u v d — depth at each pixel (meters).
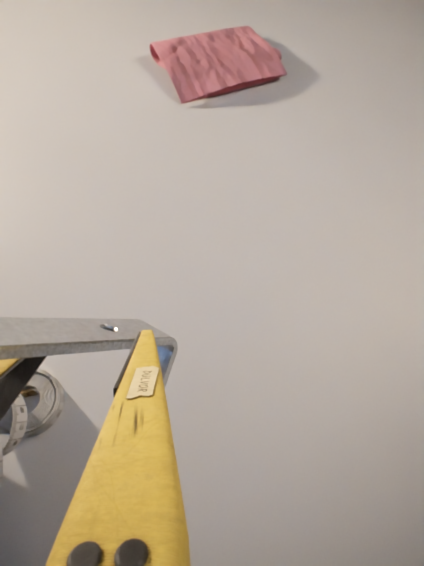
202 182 0.365
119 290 0.303
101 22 0.476
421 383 0.288
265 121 0.414
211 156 0.382
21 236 0.319
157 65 0.444
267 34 0.495
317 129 0.415
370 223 0.358
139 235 0.329
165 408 0.086
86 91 0.412
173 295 0.305
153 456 0.069
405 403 0.279
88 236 0.325
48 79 0.416
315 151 0.398
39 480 0.237
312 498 0.245
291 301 0.311
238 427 0.261
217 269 0.320
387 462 0.259
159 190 0.355
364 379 0.285
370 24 0.528
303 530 0.236
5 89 0.403
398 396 0.281
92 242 0.322
